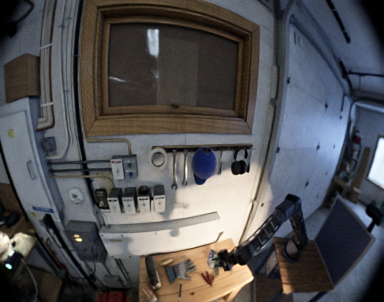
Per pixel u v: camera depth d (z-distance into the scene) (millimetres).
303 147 1097
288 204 615
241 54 737
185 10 519
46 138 462
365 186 1872
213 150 811
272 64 756
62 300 524
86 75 477
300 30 662
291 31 650
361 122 2032
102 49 517
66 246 716
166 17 557
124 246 786
